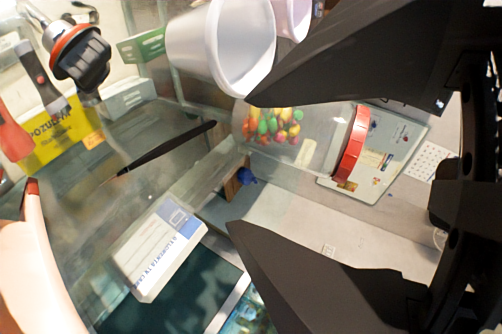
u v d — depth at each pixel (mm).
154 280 111
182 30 90
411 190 913
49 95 156
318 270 51
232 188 1445
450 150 636
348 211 1357
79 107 272
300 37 191
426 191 846
